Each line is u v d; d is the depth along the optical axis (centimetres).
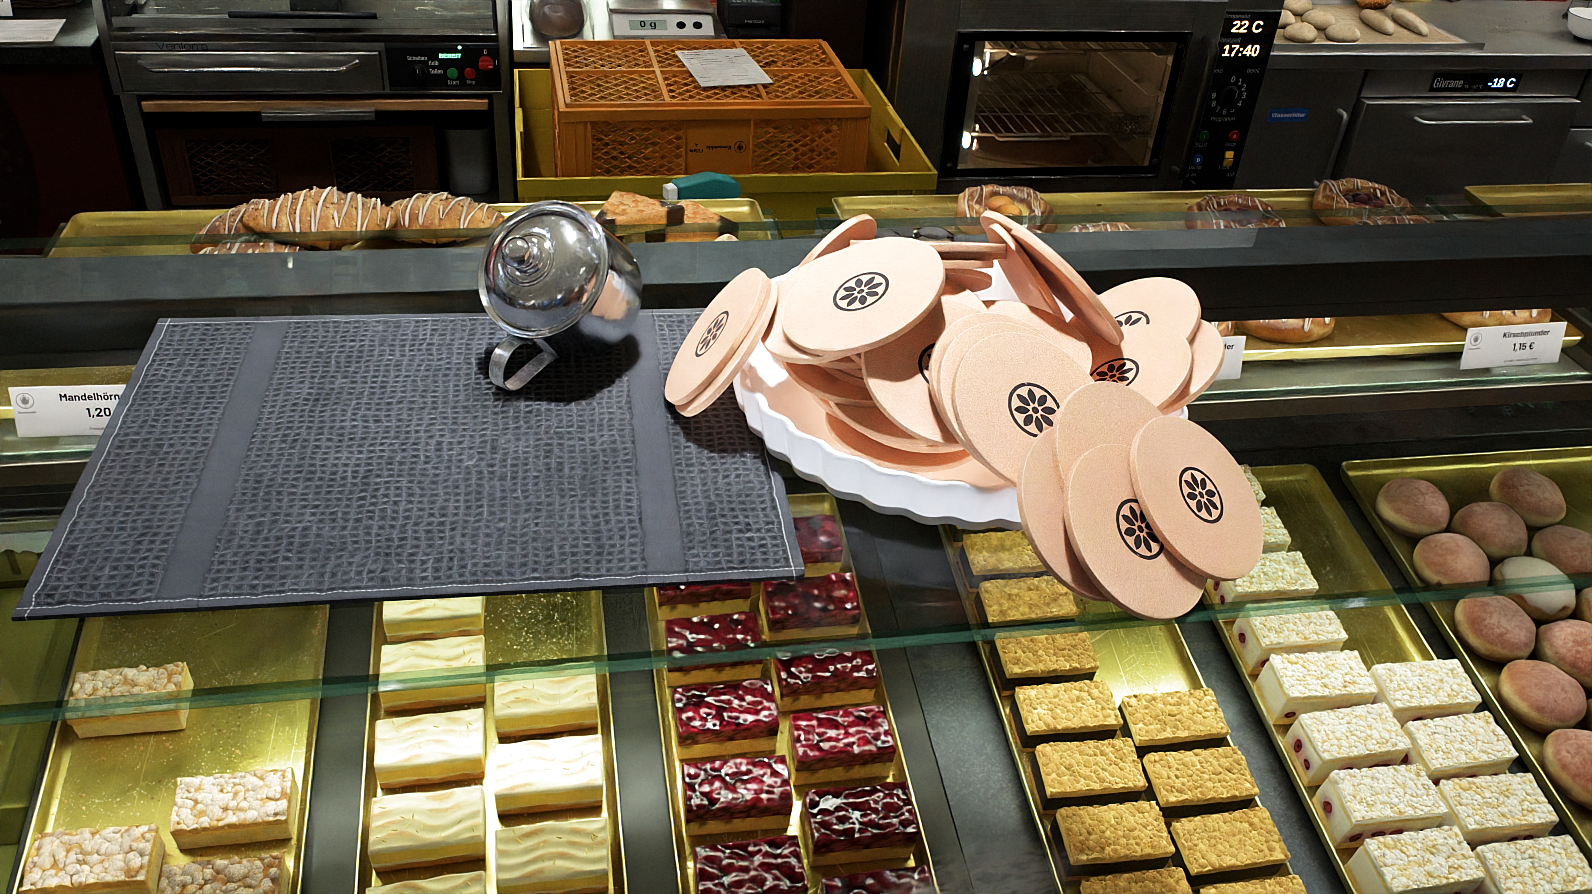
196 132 286.7
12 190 283.5
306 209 124.7
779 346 74.8
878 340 71.0
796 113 246.5
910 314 71.4
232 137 288.9
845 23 292.4
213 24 272.4
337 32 277.6
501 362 79.4
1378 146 334.9
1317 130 331.6
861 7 291.0
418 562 67.5
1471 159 342.6
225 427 76.3
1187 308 83.1
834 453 71.7
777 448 76.1
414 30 281.9
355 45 279.2
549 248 77.7
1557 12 365.0
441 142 303.9
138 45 271.1
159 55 272.6
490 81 288.9
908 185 248.3
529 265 77.4
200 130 286.6
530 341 80.8
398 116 332.7
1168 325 82.9
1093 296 77.4
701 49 270.6
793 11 292.0
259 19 273.6
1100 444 70.5
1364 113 328.4
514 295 78.1
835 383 75.7
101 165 283.9
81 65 271.2
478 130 301.3
